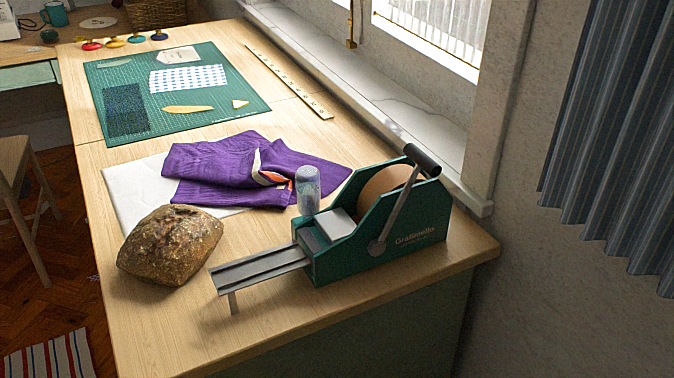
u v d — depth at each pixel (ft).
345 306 2.712
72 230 7.682
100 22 7.773
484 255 3.070
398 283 2.846
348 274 2.862
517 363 3.430
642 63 1.870
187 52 5.539
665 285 1.944
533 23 2.526
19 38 7.291
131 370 2.399
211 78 5.007
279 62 5.359
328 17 5.385
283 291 2.797
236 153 3.866
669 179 1.895
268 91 4.801
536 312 3.110
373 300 2.783
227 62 5.333
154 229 2.786
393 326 3.150
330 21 5.369
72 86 4.880
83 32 7.494
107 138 4.086
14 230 7.679
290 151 3.937
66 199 8.296
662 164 1.878
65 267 7.057
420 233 2.967
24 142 6.856
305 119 4.365
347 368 3.165
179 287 2.819
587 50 1.968
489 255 3.098
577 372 2.932
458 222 3.271
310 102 4.583
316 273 2.730
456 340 3.650
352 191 2.896
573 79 2.167
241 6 6.437
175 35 6.001
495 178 3.094
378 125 4.054
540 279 2.996
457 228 3.224
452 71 3.788
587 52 1.972
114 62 5.315
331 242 2.697
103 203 3.422
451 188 3.385
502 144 2.945
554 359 3.080
